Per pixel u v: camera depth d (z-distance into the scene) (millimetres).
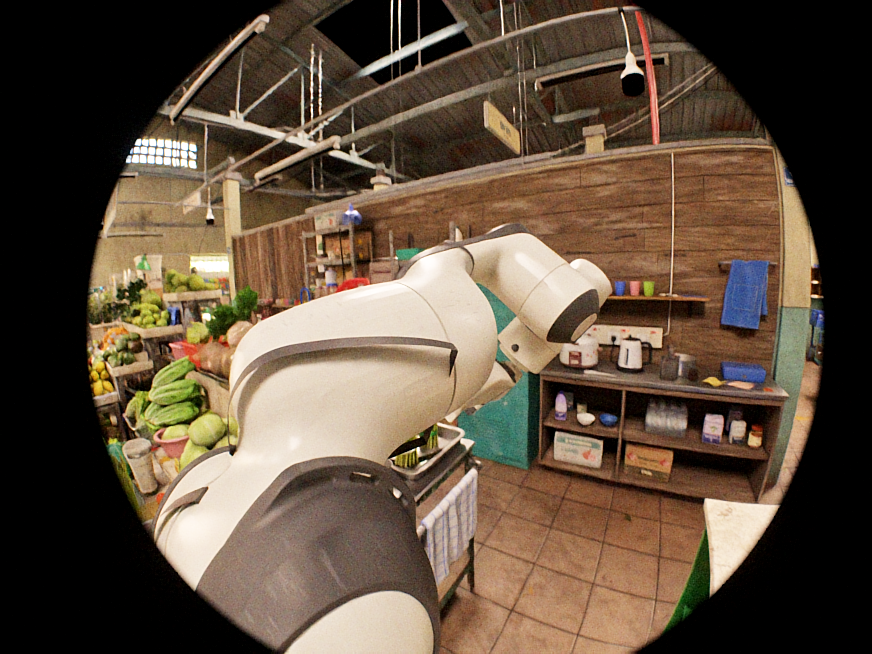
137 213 5657
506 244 404
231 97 5406
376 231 3405
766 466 1571
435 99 5485
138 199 5626
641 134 5666
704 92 4211
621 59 2516
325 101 5638
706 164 1867
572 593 1344
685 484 1906
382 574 100
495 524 1843
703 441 1848
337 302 179
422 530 905
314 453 138
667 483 1941
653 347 2217
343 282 3278
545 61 4177
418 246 3148
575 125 5761
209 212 3582
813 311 4413
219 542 100
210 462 175
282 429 140
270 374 142
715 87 4073
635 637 1056
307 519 102
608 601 1274
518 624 1213
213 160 6934
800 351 1688
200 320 3118
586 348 2133
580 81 4669
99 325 3020
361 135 4168
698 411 2094
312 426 143
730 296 1863
